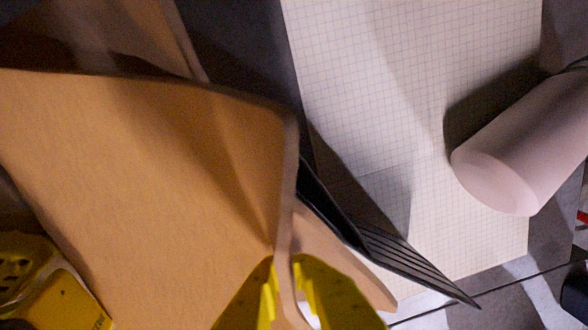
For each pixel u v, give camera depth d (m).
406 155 0.192
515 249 0.240
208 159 0.095
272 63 0.159
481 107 0.193
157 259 0.121
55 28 0.126
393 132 0.185
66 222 0.117
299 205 0.106
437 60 0.177
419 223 0.212
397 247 0.167
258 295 0.078
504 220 0.228
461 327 0.258
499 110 0.197
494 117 0.197
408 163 0.195
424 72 0.177
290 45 0.157
